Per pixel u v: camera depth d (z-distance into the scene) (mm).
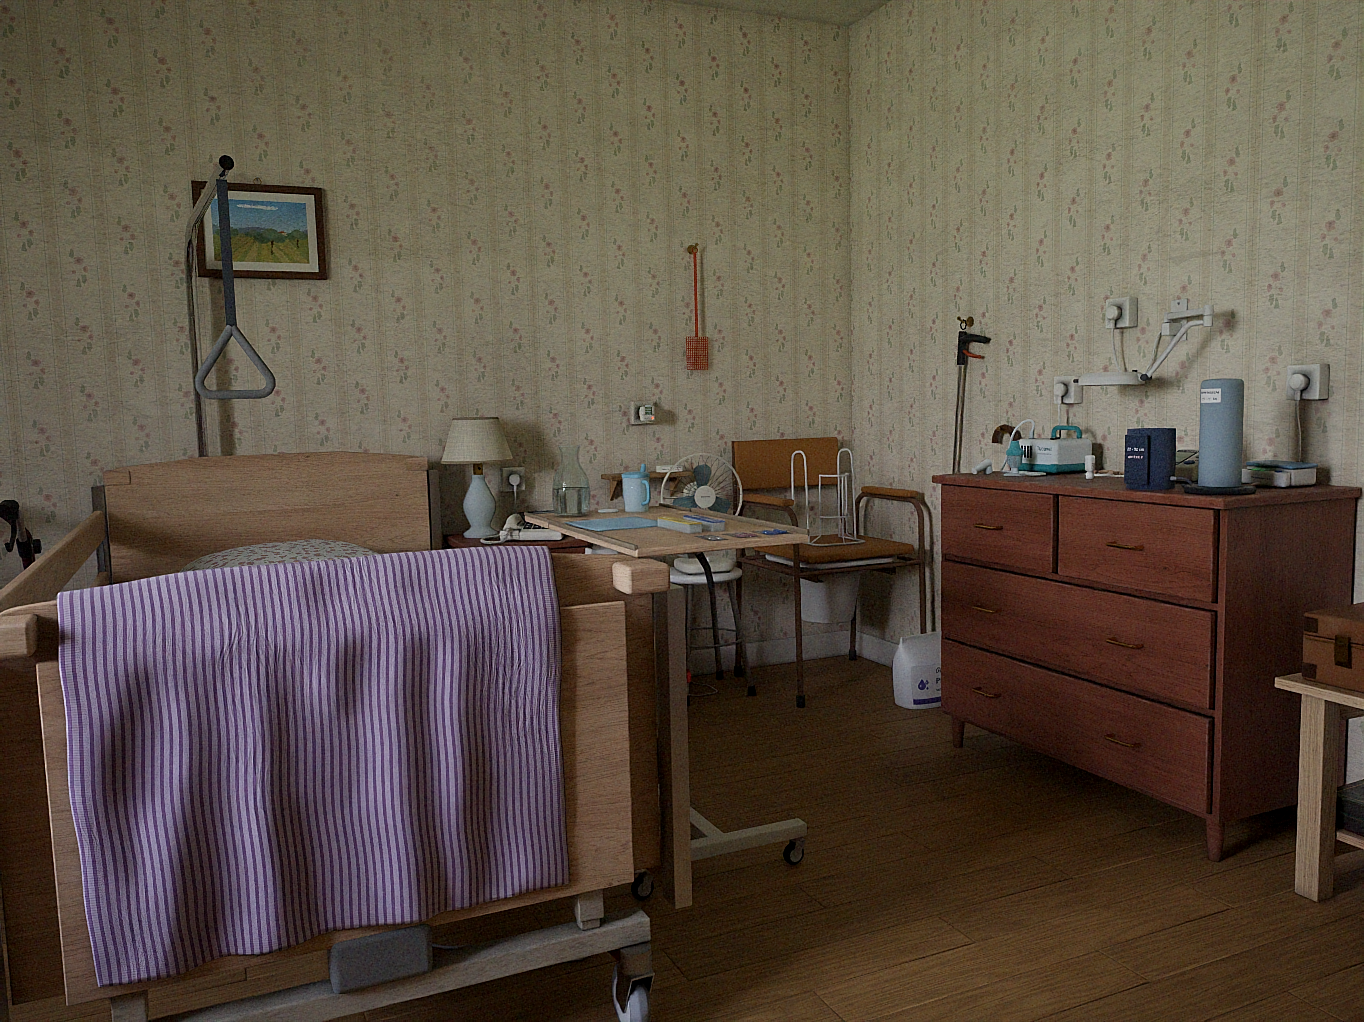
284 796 1456
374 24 3417
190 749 1402
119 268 3180
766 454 4069
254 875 1443
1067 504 2631
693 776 2977
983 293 3517
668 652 1709
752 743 3252
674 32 3836
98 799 1361
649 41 3801
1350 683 2075
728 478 4077
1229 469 2296
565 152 3709
